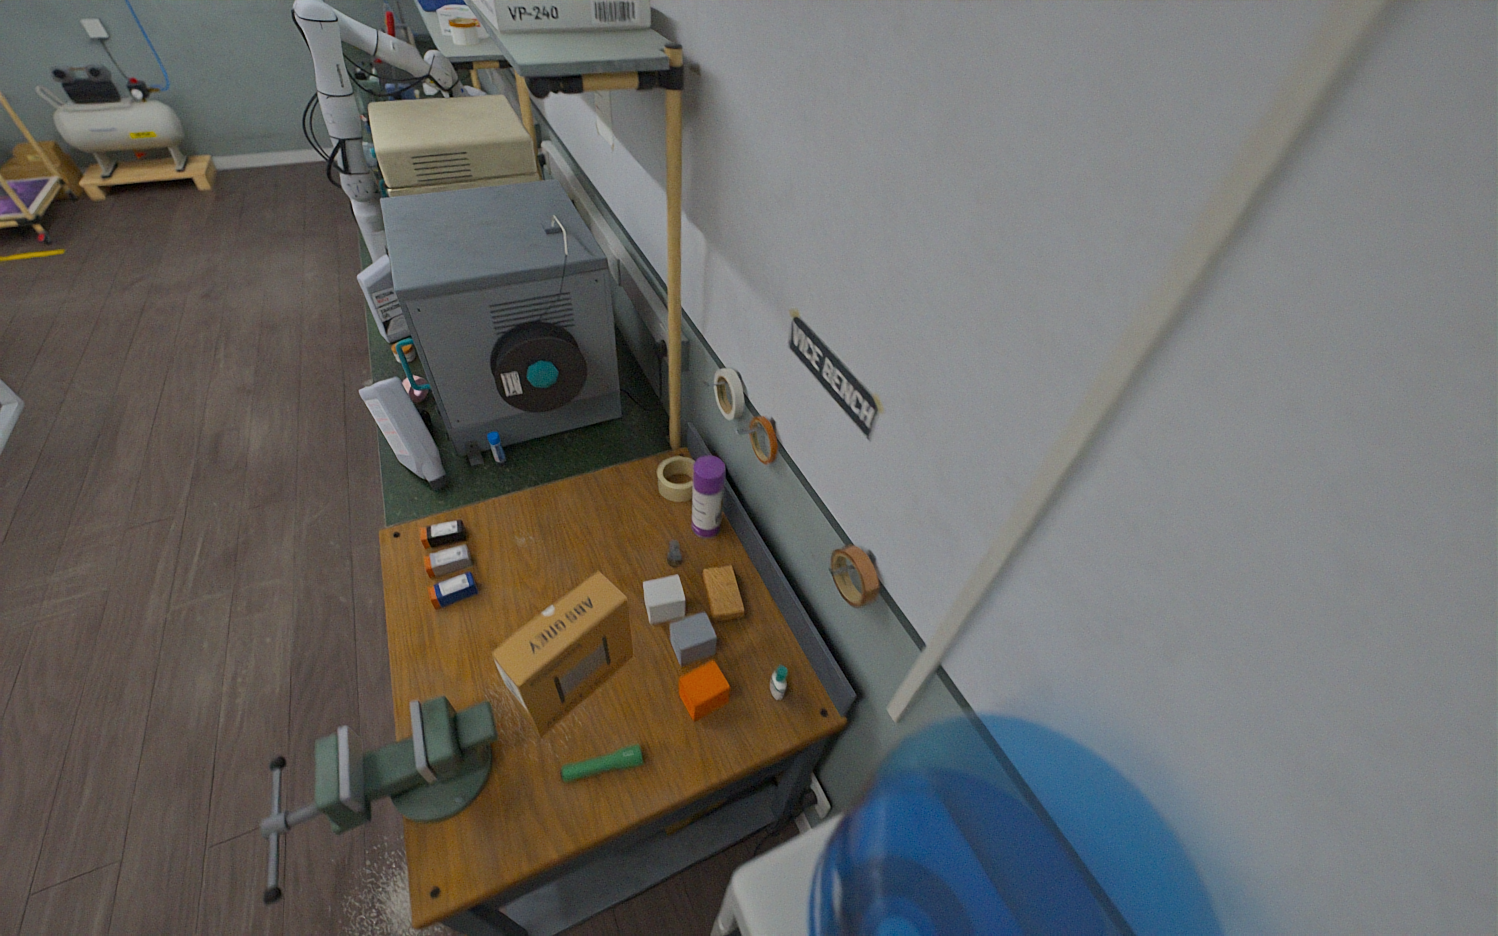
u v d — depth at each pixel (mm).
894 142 653
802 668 1144
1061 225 503
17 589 2023
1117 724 587
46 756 1682
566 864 1075
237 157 4371
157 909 1467
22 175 3787
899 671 948
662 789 986
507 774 988
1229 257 400
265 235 3757
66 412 2604
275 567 2138
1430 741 372
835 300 837
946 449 708
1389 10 305
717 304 1229
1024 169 520
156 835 1570
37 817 1582
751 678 1125
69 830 1567
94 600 2012
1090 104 456
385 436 1422
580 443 1554
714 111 1016
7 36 3569
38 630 1930
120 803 1615
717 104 1000
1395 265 331
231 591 2064
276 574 2119
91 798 1619
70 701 1787
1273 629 436
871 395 815
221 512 2289
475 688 1082
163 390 2735
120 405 2652
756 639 1180
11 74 3674
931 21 567
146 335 3002
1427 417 335
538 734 1024
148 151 4161
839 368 870
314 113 4392
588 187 1962
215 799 1634
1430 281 321
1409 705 376
